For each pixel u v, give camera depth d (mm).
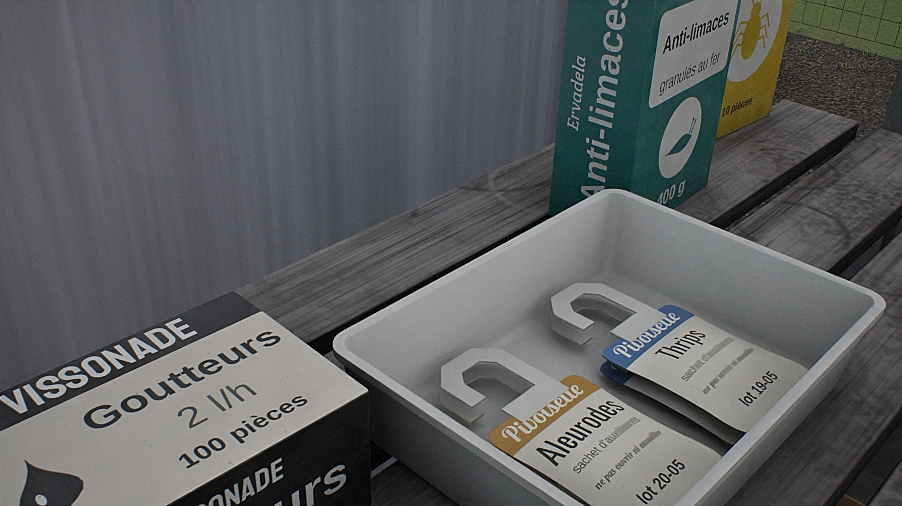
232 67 704
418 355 417
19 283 641
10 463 299
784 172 643
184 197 717
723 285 468
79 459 302
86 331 697
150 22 639
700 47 533
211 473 298
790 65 4487
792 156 663
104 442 309
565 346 458
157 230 710
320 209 833
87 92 624
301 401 330
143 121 665
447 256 533
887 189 622
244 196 762
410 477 381
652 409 419
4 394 329
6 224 617
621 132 517
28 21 577
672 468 363
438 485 369
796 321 445
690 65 531
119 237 687
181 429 316
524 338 463
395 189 898
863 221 582
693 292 482
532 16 953
